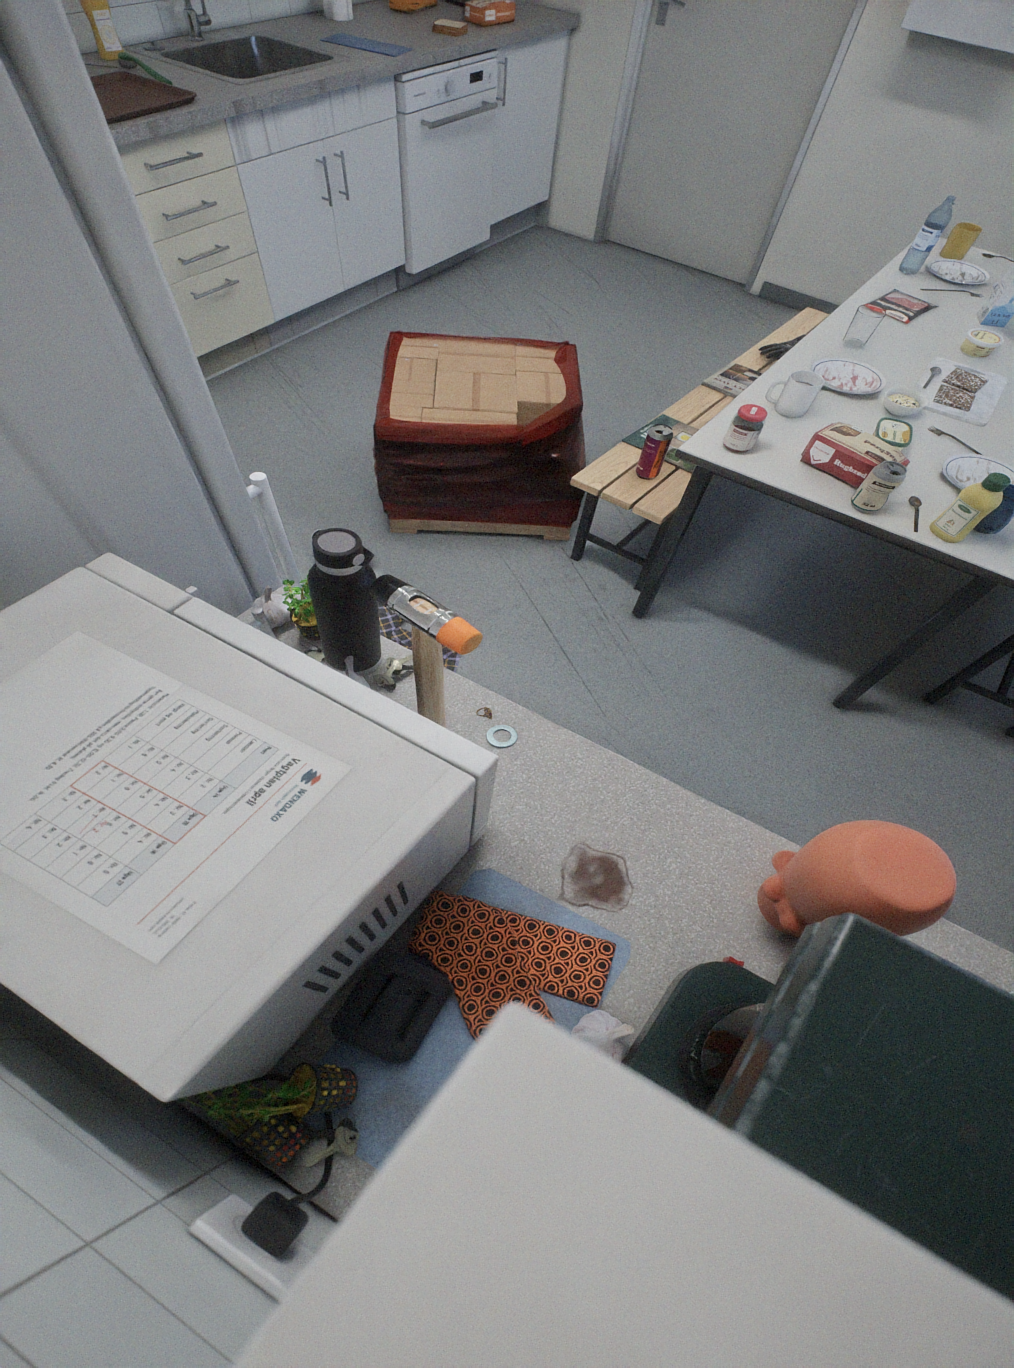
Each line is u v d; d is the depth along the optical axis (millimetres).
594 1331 142
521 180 3378
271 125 2262
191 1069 435
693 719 1994
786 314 3419
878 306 1989
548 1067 169
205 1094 608
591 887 788
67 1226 366
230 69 2464
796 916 696
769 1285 148
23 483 661
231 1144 649
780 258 3322
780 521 2523
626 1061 663
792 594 2314
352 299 3076
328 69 2315
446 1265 146
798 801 1868
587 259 3588
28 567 720
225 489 871
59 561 745
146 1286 357
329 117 2402
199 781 544
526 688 2011
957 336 1942
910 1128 373
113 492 745
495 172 3203
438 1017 697
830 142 2886
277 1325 139
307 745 569
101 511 748
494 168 3182
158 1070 433
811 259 3259
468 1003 696
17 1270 312
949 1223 350
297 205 2512
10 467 642
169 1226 428
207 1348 340
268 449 2529
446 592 2199
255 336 2793
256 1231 452
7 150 499
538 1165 157
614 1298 145
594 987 718
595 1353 140
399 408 1998
